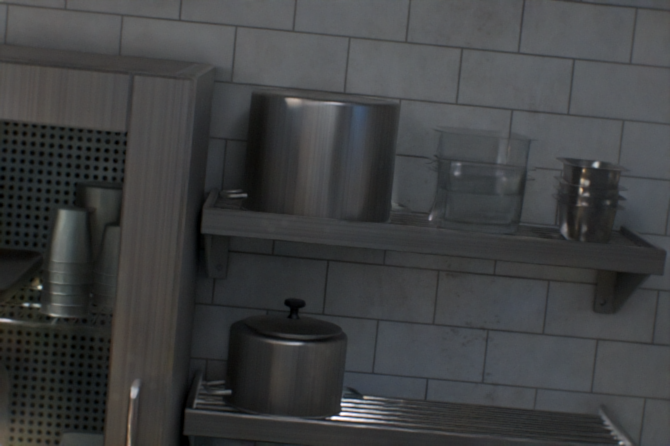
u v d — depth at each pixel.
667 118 2.816
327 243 2.512
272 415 2.596
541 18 2.787
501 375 2.866
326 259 2.830
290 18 2.775
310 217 2.508
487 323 2.853
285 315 2.694
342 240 2.512
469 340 2.856
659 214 2.837
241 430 2.546
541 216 2.831
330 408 2.637
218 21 2.772
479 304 2.849
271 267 2.830
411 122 2.804
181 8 2.767
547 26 2.789
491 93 2.801
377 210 2.583
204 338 2.842
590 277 2.848
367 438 2.554
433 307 2.847
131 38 2.772
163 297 2.237
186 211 2.282
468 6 2.781
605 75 2.803
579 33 2.792
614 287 2.851
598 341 2.863
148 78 2.198
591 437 2.669
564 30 2.791
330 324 2.687
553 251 2.523
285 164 2.536
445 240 2.516
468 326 2.853
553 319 2.856
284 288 2.835
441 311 2.848
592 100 2.808
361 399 2.696
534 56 2.795
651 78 2.806
